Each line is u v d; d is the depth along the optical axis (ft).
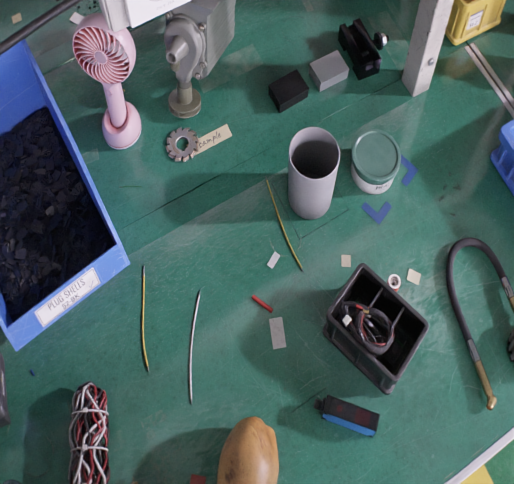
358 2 3.625
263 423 2.428
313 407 2.563
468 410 2.599
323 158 2.962
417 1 3.638
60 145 3.113
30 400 2.618
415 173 3.106
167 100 3.310
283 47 3.467
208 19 2.907
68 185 2.998
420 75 3.184
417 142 3.190
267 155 3.153
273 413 2.605
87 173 2.626
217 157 3.152
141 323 2.774
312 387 2.651
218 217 3.002
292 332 2.757
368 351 2.509
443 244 2.939
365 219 2.997
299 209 2.948
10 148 3.099
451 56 3.447
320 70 3.302
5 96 3.013
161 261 2.904
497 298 2.819
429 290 2.839
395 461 2.514
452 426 2.571
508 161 3.015
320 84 3.282
